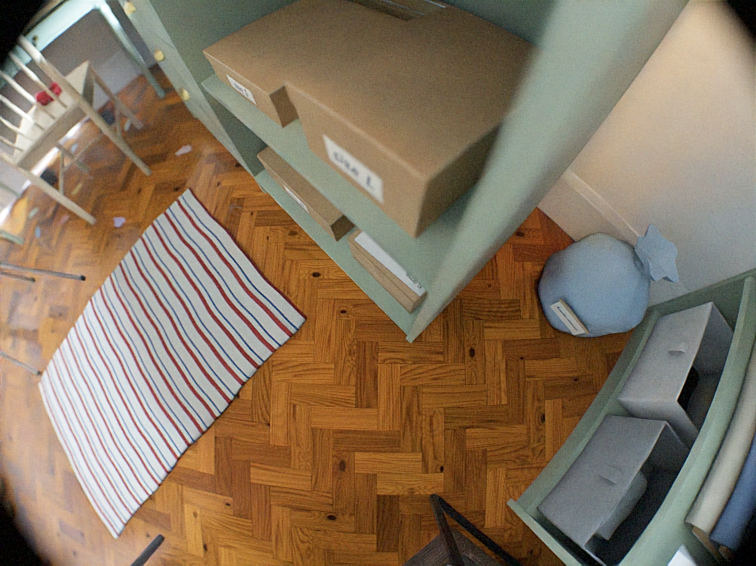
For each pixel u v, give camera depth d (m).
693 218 0.500
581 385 0.757
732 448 0.265
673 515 0.274
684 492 0.284
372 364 0.790
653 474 0.569
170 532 0.616
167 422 0.721
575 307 0.653
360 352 0.800
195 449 0.708
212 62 0.443
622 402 0.634
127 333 0.804
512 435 0.723
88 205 0.989
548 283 0.740
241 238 0.909
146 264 0.880
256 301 0.834
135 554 0.573
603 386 0.748
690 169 0.440
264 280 0.851
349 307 0.838
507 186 0.125
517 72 0.306
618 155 0.582
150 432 0.709
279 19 0.453
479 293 0.846
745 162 0.319
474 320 0.823
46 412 0.703
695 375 0.614
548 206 0.892
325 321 0.826
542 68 0.071
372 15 0.443
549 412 0.738
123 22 0.992
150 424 0.717
